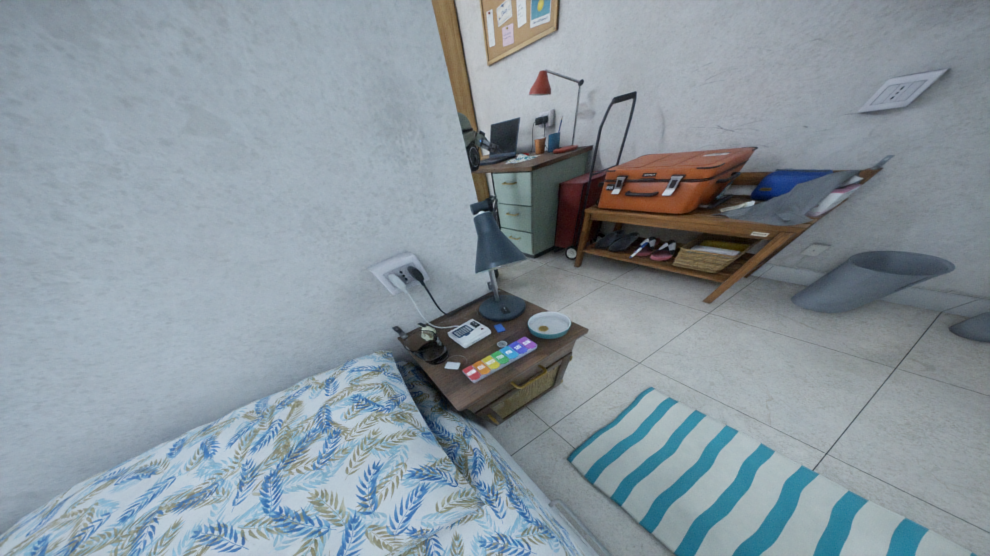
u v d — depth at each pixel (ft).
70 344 0.968
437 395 1.776
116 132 0.692
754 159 3.093
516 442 2.750
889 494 1.875
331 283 1.371
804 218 2.526
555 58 3.820
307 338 1.555
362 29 0.790
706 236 3.850
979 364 2.402
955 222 2.437
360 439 1.018
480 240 1.157
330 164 0.993
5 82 0.571
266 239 1.061
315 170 0.981
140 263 0.908
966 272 2.594
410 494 0.864
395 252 1.444
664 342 3.364
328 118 0.895
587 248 4.856
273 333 1.404
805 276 3.540
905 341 2.714
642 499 2.134
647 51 3.082
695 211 3.204
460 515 0.904
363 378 1.329
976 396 2.218
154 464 1.066
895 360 2.587
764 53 2.517
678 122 3.347
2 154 0.629
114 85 0.642
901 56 2.074
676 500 2.085
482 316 1.917
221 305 1.155
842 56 2.249
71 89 0.616
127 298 0.960
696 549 1.847
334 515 0.804
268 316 1.315
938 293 2.807
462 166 1.286
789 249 3.471
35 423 1.100
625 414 2.709
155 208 0.831
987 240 2.386
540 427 2.823
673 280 4.326
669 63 3.023
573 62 3.695
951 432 2.069
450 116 1.094
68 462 1.312
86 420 1.206
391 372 1.512
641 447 2.444
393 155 1.086
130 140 0.713
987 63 1.879
